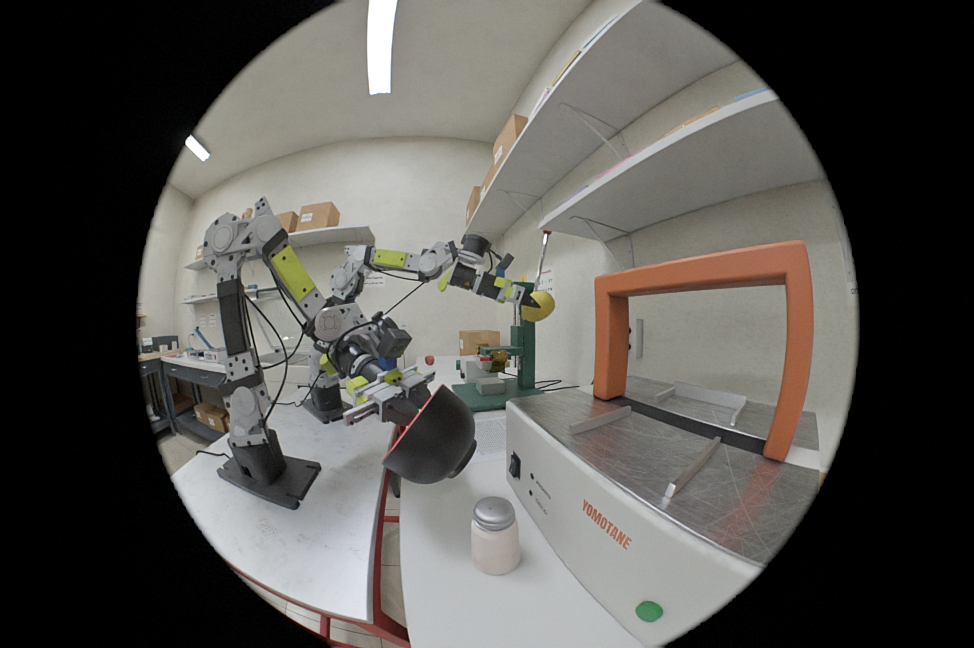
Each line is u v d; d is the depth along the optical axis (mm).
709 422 160
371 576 99
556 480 187
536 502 223
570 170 848
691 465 99
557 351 1072
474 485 328
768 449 62
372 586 87
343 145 1432
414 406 300
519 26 478
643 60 186
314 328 274
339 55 401
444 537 202
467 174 1849
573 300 943
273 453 184
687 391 244
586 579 106
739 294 295
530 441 247
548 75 810
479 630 60
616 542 96
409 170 1681
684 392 249
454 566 153
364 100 995
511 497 296
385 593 359
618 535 97
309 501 172
